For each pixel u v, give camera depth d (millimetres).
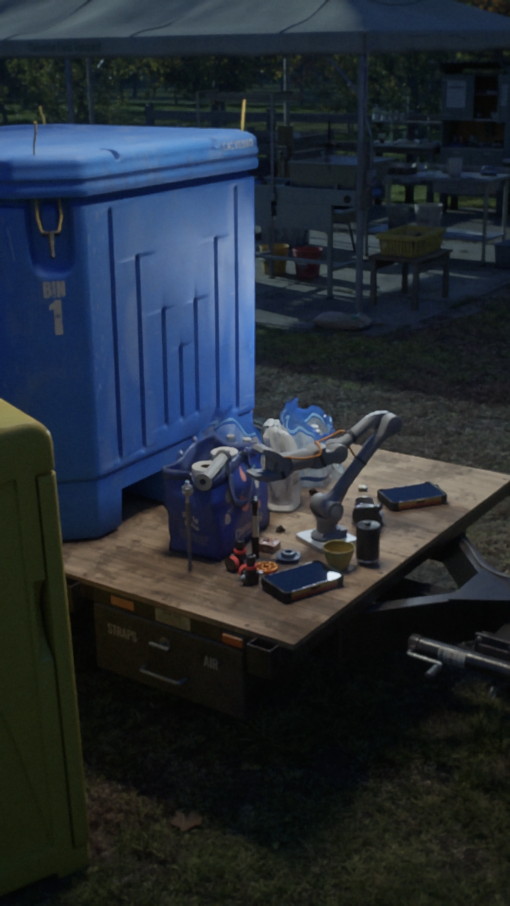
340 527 3858
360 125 8875
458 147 14869
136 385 3885
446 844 3278
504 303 9923
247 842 3294
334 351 8466
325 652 3577
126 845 3290
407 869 3176
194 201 3957
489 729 3711
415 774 3588
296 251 11098
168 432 4082
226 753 3716
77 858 3172
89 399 3717
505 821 3367
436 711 3902
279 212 10328
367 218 12147
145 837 3286
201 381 4187
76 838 3152
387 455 4644
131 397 3876
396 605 3589
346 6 9239
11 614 2873
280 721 3781
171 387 4047
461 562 3990
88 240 3561
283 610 3392
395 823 3370
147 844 3300
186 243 3964
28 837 3106
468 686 4072
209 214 4040
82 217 3525
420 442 6503
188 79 22986
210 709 3967
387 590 3646
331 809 3426
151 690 4070
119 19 10490
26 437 2749
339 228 14134
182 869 3184
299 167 10063
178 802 3474
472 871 3167
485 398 7284
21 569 2855
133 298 3788
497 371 7901
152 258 3830
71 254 3579
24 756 3007
